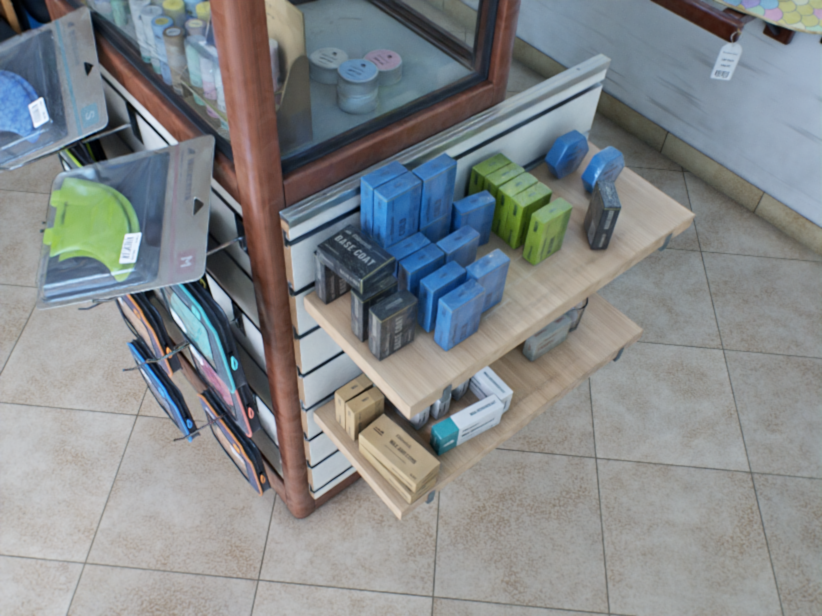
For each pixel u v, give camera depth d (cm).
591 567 152.5
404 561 151.6
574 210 117.6
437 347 99.9
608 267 110.4
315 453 136.4
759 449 171.2
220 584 147.2
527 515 158.9
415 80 106.0
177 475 161.2
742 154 215.5
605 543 155.8
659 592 149.9
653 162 233.3
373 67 99.3
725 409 177.6
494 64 104.5
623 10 223.5
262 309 107.5
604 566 152.7
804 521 160.7
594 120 245.4
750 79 203.1
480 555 153.0
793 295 201.1
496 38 101.9
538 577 150.7
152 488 159.1
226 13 73.6
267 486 145.4
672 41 215.8
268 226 94.6
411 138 101.9
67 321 185.5
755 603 149.3
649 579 151.4
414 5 285.4
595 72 117.7
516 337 102.0
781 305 198.7
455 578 149.9
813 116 194.6
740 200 222.2
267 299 104.8
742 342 190.4
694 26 208.4
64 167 119.0
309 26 113.5
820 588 151.8
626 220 116.7
